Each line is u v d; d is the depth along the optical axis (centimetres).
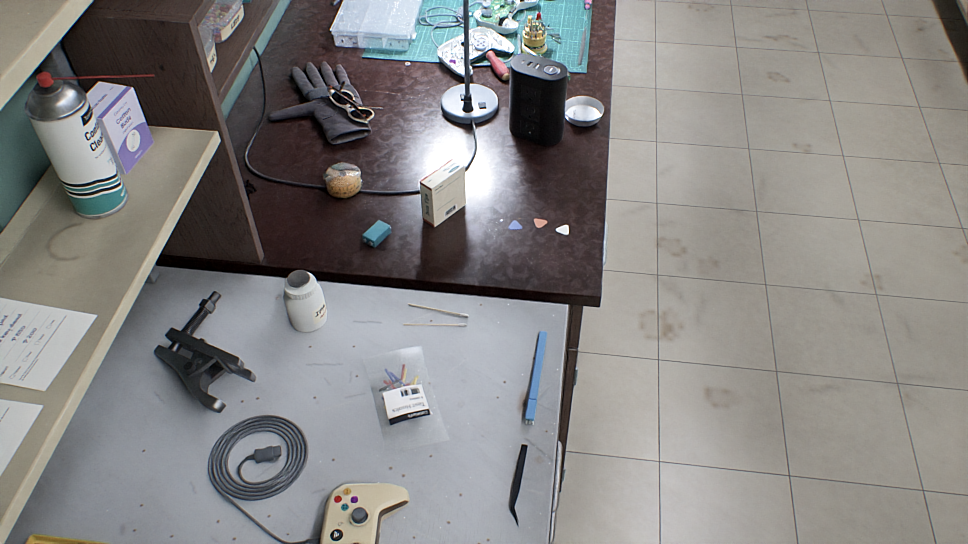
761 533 187.7
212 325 132.2
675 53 314.9
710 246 247.4
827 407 209.8
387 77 176.7
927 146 277.6
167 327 131.9
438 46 183.3
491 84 174.8
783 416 208.1
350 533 104.8
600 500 193.2
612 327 227.2
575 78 176.1
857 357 220.1
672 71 307.1
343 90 168.2
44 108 93.5
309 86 171.4
